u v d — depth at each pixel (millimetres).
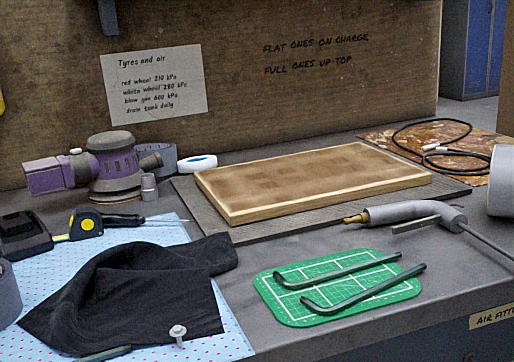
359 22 1208
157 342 549
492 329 664
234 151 1208
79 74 1052
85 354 547
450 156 1036
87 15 1022
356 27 1209
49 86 1041
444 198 841
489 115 4774
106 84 1073
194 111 1150
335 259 687
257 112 1198
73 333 558
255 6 1120
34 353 556
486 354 676
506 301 623
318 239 751
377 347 610
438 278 627
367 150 1030
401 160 957
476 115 4814
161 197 967
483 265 646
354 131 1281
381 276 638
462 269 642
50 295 644
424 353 639
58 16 1007
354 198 847
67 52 1032
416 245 709
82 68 1050
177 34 1087
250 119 1198
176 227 831
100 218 814
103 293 624
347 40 1213
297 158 1020
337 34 1200
